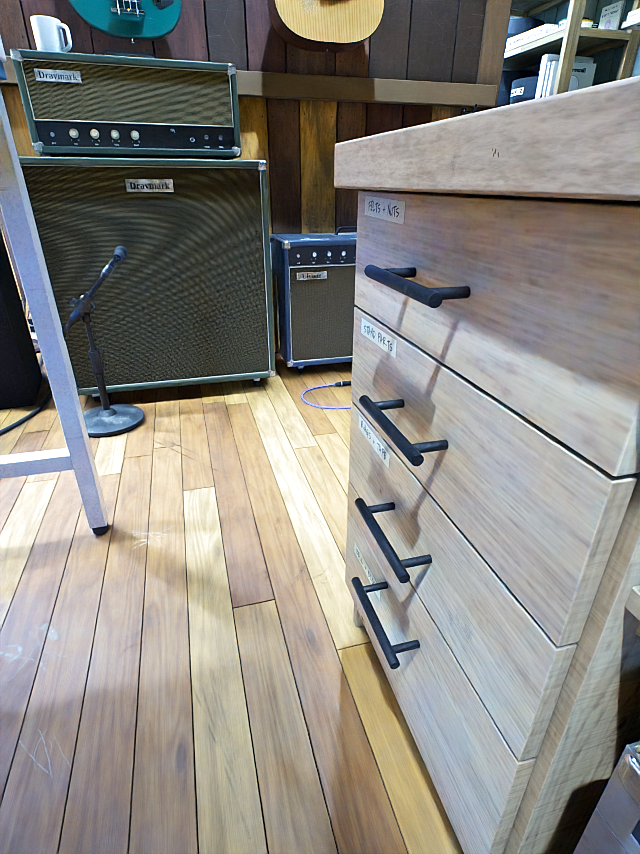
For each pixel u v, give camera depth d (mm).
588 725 369
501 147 276
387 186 426
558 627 324
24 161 1390
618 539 292
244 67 1809
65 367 952
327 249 1839
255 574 1025
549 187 245
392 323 525
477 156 298
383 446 596
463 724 478
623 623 315
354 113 1975
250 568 1040
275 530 1154
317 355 2015
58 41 1425
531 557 343
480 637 425
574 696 347
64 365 950
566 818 444
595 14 3512
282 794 658
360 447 684
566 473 299
